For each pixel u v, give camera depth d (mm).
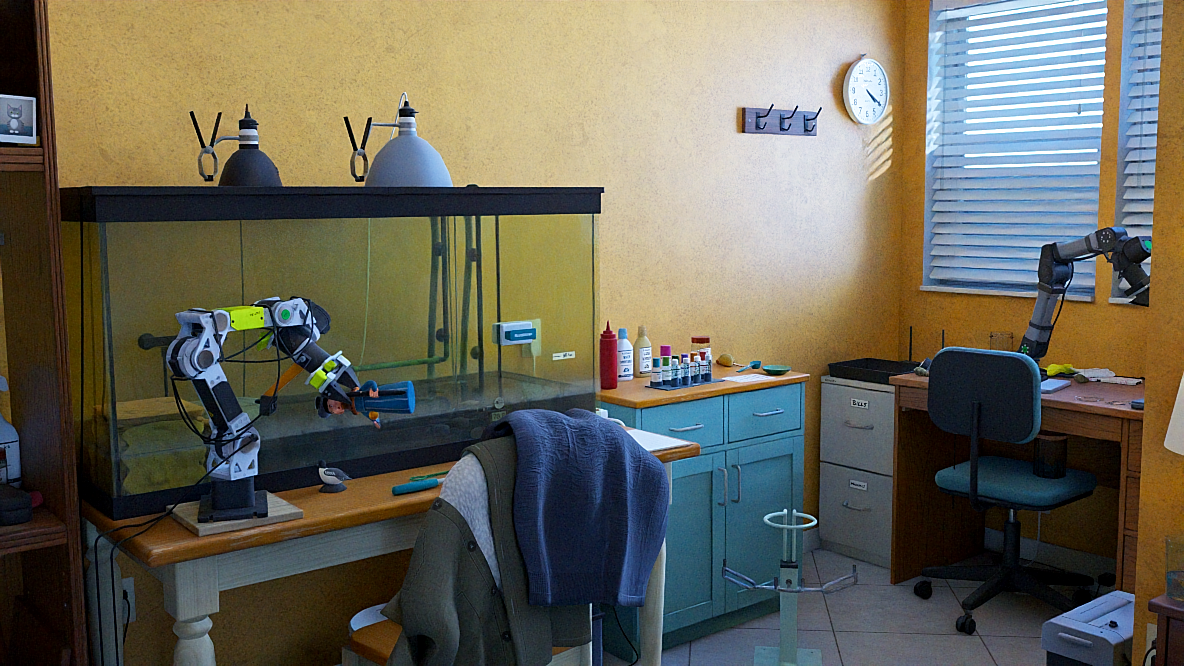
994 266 4366
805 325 4321
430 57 3205
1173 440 2127
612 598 2253
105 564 2596
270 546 2223
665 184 3808
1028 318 4237
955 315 4480
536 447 2162
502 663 2167
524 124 3427
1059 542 4211
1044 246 3592
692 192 3890
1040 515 4262
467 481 2090
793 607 3326
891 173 4576
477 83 3310
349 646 2444
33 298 2298
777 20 4084
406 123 2773
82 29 2624
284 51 2934
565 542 2233
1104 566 4069
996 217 4357
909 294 4640
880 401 4163
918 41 4514
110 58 2668
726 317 4046
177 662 2136
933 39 4497
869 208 4506
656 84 3746
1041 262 3607
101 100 2663
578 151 3565
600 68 3593
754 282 4123
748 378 3631
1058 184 4141
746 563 3626
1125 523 3363
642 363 3653
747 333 4122
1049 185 4165
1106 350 4014
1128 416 3315
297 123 2973
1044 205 4202
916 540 4101
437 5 3205
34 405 2364
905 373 4118
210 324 2119
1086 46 4021
